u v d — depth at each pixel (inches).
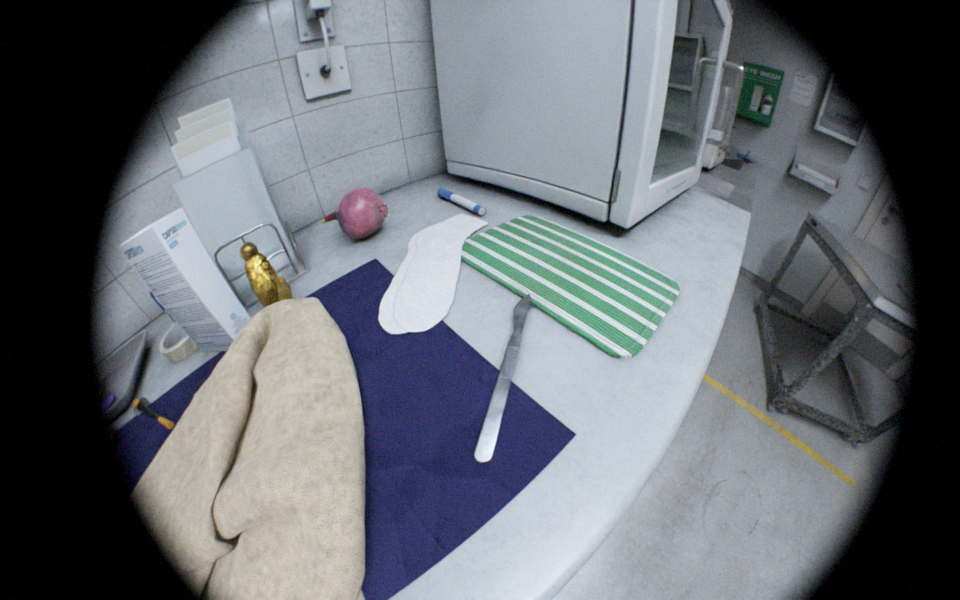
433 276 10.86
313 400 5.70
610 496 5.21
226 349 8.22
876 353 39.21
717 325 8.77
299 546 3.61
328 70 11.52
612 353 7.94
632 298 9.68
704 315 9.16
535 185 14.95
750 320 56.59
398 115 17.07
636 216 12.25
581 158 11.85
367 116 15.54
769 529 24.28
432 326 9.03
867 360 41.98
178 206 9.26
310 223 16.96
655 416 6.53
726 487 30.90
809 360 45.51
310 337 7.34
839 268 26.70
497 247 12.32
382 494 5.29
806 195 43.71
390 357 8.20
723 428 38.14
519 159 14.65
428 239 13.14
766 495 28.15
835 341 25.17
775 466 31.05
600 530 4.69
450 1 10.14
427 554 4.40
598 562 26.77
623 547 27.77
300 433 4.92
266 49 8.33
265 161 12.32
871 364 40.74
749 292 64.85
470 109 14.82
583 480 5.55
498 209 15.87
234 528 3.19
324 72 11.20
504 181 16.54
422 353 8.30
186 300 6.26
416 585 3.92
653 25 5.89
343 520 4.00
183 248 5.46
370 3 10.25
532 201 16.74
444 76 14.42
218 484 3.59
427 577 4.06
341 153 15.86
